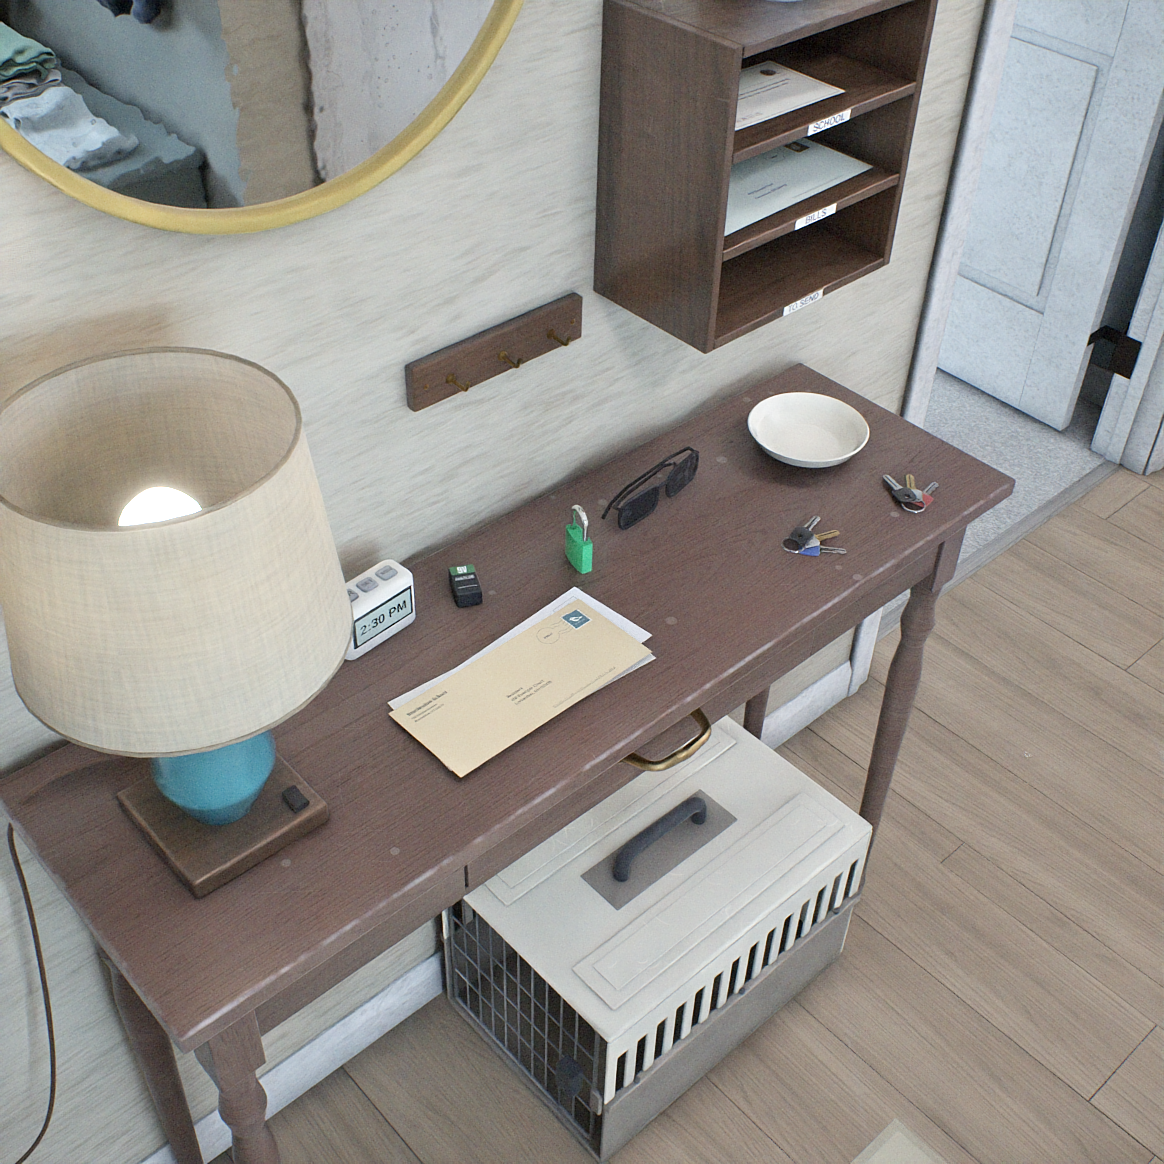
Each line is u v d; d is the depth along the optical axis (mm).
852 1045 1939
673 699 1322
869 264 1498
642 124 1300
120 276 1078
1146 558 2761
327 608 1011
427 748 1269
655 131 1291
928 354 2009
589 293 1463
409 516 1447
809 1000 1992
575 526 1453
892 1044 1942
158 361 1031
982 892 2141
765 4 1263
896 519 1539
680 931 1712
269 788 1200
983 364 3153
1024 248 2946
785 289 1452
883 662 2520
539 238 1371
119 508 1114
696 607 1422
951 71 1713
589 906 1744
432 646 1370
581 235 1409
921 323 1972
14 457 995
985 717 2422
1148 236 2921
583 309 1469
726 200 1273
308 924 1123
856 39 1417
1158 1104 1883
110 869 1159
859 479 1594
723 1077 1898
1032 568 2730
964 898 2132
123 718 952
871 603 1588
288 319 1210
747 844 1818
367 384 1312
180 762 1093
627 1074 1696
